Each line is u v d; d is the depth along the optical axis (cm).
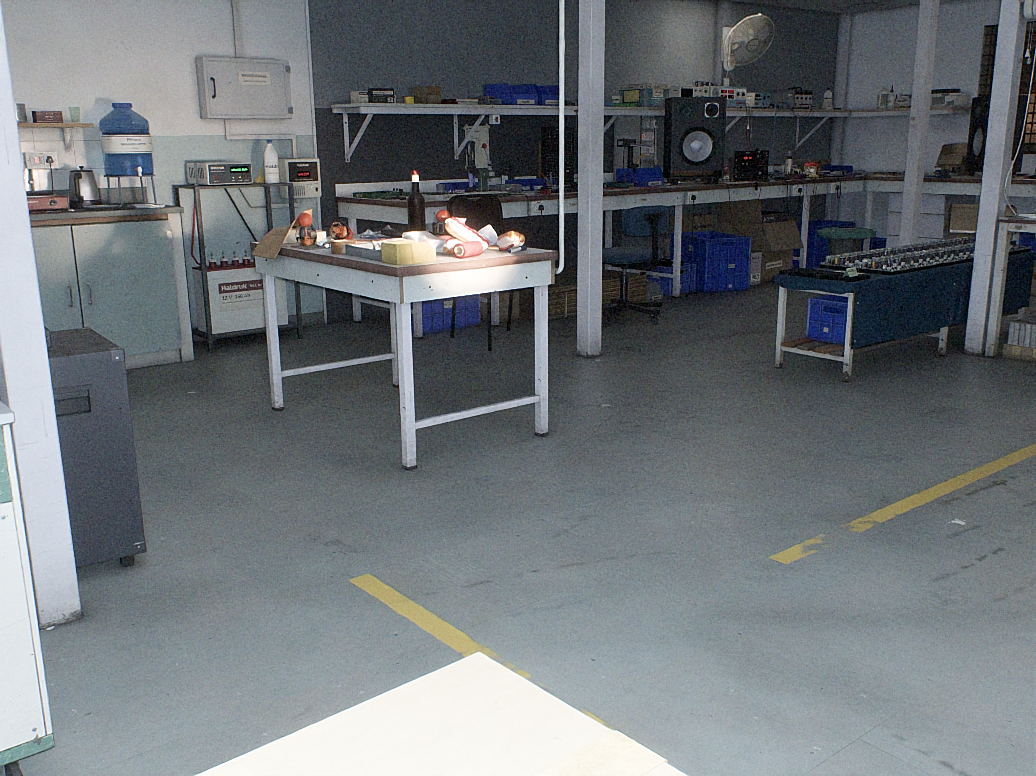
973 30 862.9
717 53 850.2
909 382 490.1
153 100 566.8
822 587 269.7
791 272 503.9
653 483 351.6
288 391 485.5
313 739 71.9
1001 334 603.6
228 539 306.3
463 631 247.6
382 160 667.5
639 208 619.3
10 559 171.7
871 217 881.8
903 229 744.7
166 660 235.5
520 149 739.4
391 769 68.4
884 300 496.4
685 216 830.2
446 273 360.0
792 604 260.1
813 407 447.1
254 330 596.8
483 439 404.9
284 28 607.5
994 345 539.5
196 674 229.2
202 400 470.4
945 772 191.4
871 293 487.7
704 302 730.9
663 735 203.9
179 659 235.9
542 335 397.5
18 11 516.2
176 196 580.6
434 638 244.3
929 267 522.4
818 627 247.9
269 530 313.0
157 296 534.1
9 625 173.7
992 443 392.8
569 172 742.1
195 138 585.8
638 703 215.5
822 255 869.0
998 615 253.2
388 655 236.6
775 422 424.5
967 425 417.3
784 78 917.7
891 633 244.6
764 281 827.0
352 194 657.4
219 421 434.9
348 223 649.5
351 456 385.0
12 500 170.4
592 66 513.6
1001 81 514.7
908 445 391.4
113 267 516.9
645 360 544.3
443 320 631.4
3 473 168.3
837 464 369.8
